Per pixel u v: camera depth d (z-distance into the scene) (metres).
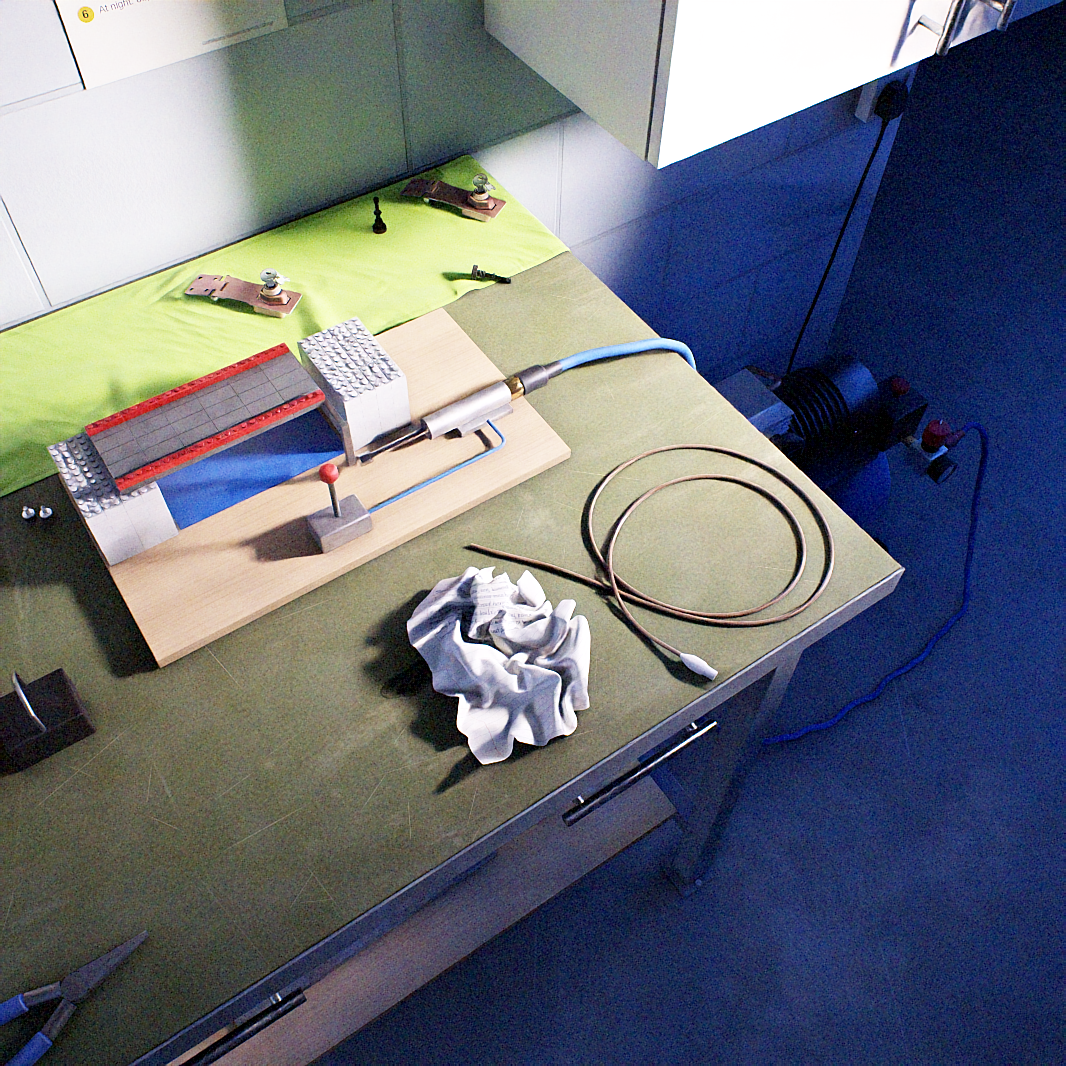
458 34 1.204
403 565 0.959
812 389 1.679
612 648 0.912
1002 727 1.865
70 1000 0.728
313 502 0.981
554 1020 1.571
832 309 2.166
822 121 1.709
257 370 0.977
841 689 1.904
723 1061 1.542
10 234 1.064
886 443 1.773
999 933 1.656
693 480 1.024
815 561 0.970
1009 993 1.604
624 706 0.880
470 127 1.305
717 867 1.710
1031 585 2.044
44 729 0.818
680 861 1.653
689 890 1.681
